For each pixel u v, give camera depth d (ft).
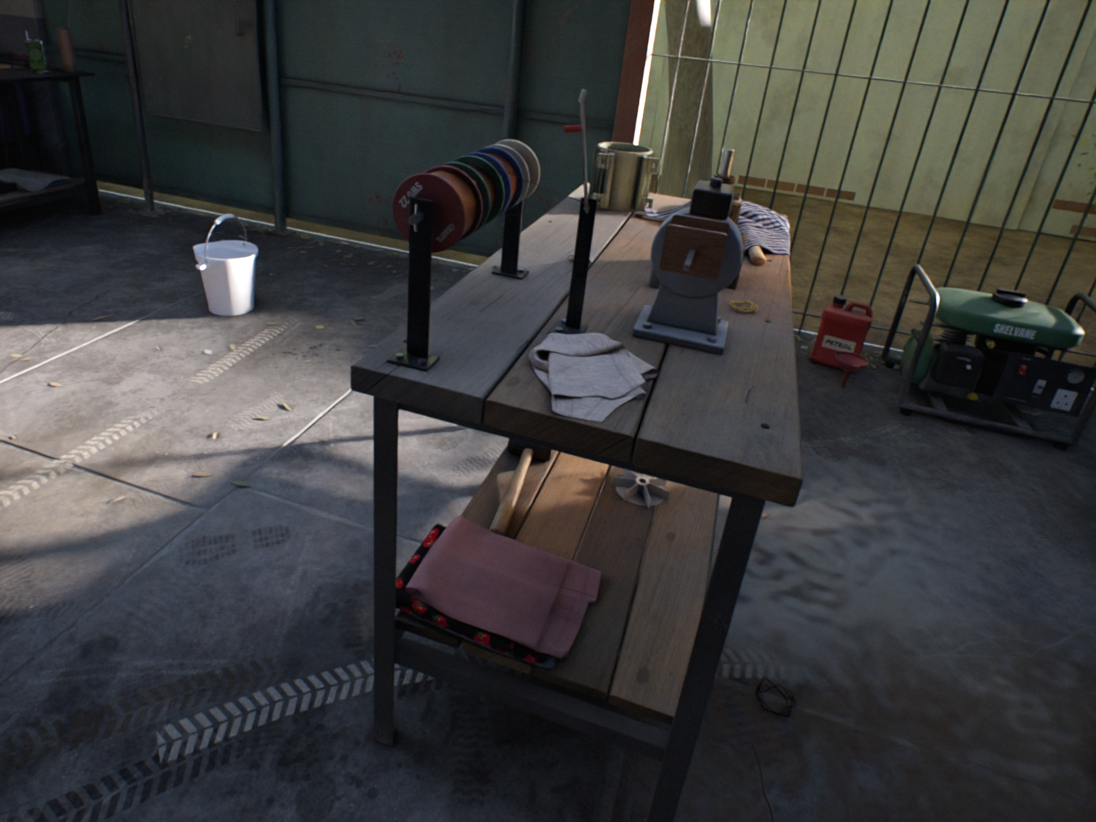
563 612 3.998
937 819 4.026
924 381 8.602
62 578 5.053
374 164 11.652
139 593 4.991
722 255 3.053
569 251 4.754
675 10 13.523
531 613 3.933
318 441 6.862
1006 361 8.358
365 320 9.504
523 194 3.676
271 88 11.445
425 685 4.522
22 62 11.696
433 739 4.196
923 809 4.071
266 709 4.271
